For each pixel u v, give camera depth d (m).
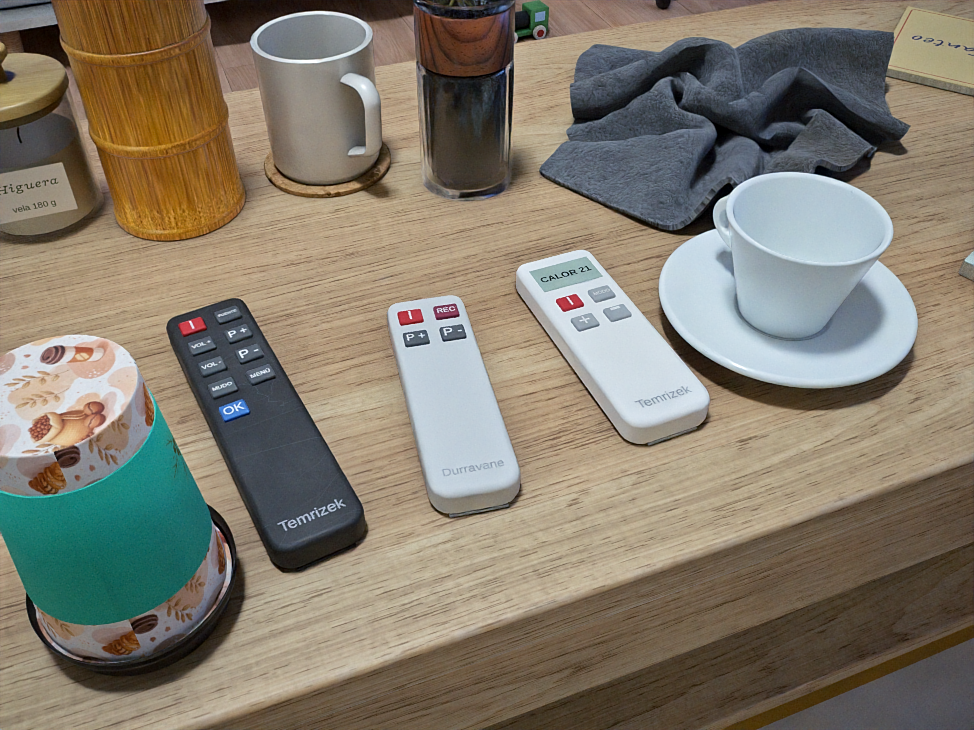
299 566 0.430
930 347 0.545
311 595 0.422
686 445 0.489
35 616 0.394
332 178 0.657
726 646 0.760
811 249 0.555
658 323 0.560
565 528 0.450
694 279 0.568
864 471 0.476
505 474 0.451
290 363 0.535
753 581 0.550
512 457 0.460
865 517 0.480
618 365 0.507
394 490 0.467
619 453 0.485
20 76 0.582
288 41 0.657
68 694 0.387
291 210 0.648
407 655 0.402
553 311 0.541
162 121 0.566
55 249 0.615
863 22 0.883
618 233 0.628
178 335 0.525
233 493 0.465
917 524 0.586
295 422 0.476
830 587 0.599
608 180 0.657
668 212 0.632
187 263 0.604
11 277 0.594
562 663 0.528
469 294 0.580
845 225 0.536
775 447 0.488
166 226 0.615
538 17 1.817
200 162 0.596
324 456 0.459
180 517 0.364
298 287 0.586
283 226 0.634
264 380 0.497
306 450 0.462
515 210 0.648
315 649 0.403
